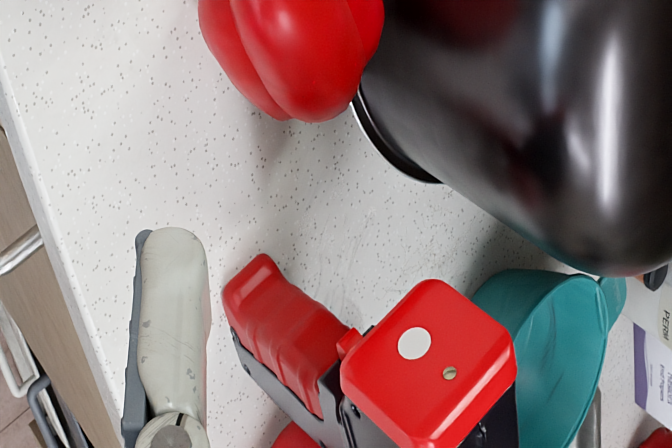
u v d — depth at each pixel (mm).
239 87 435
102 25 417
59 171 425
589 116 403
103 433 697
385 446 378
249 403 547
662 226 446
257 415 554
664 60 398
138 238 172
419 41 458
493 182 460
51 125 415
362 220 560
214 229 493
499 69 419
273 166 505
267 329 480
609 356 808
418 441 345
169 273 165
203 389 157
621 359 825
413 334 376
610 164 413
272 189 510
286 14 389
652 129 410
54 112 414
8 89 397
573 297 665
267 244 519
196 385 154
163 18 436
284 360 466
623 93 398
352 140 536
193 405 151
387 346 375
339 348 429
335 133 526
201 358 159
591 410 768
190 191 476
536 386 698
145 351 155
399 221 581
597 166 413
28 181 433
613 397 838
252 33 396
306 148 516
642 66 395
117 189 448
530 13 401
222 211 493
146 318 159
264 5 387
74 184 432
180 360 155
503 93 422
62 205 431
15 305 842
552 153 417
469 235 629
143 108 444
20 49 394
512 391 367
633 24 389
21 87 400
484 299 634
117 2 418
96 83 424
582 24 390
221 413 535
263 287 503
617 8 386
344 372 374
